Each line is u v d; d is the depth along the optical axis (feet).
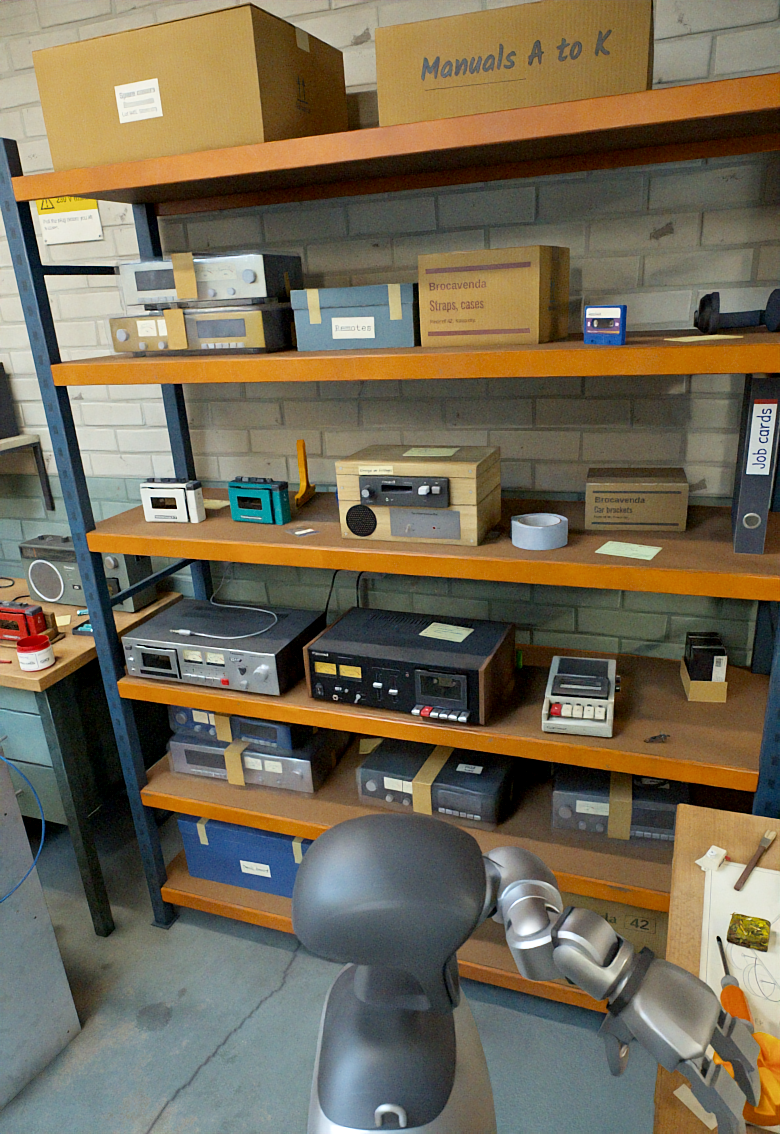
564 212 5.540
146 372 5.308
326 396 6.690
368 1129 1.808
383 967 1.996
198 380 5.191
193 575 7.579
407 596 7.131
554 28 4.029
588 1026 6.221
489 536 5.342
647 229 5.406
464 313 4.924
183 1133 5.596
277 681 5.980
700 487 5.899
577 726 5.292
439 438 6.474
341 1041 1.947
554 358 4.355
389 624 6.383
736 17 4.820
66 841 8.756
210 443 7.261
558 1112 5.589
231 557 5.624
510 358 4.438
